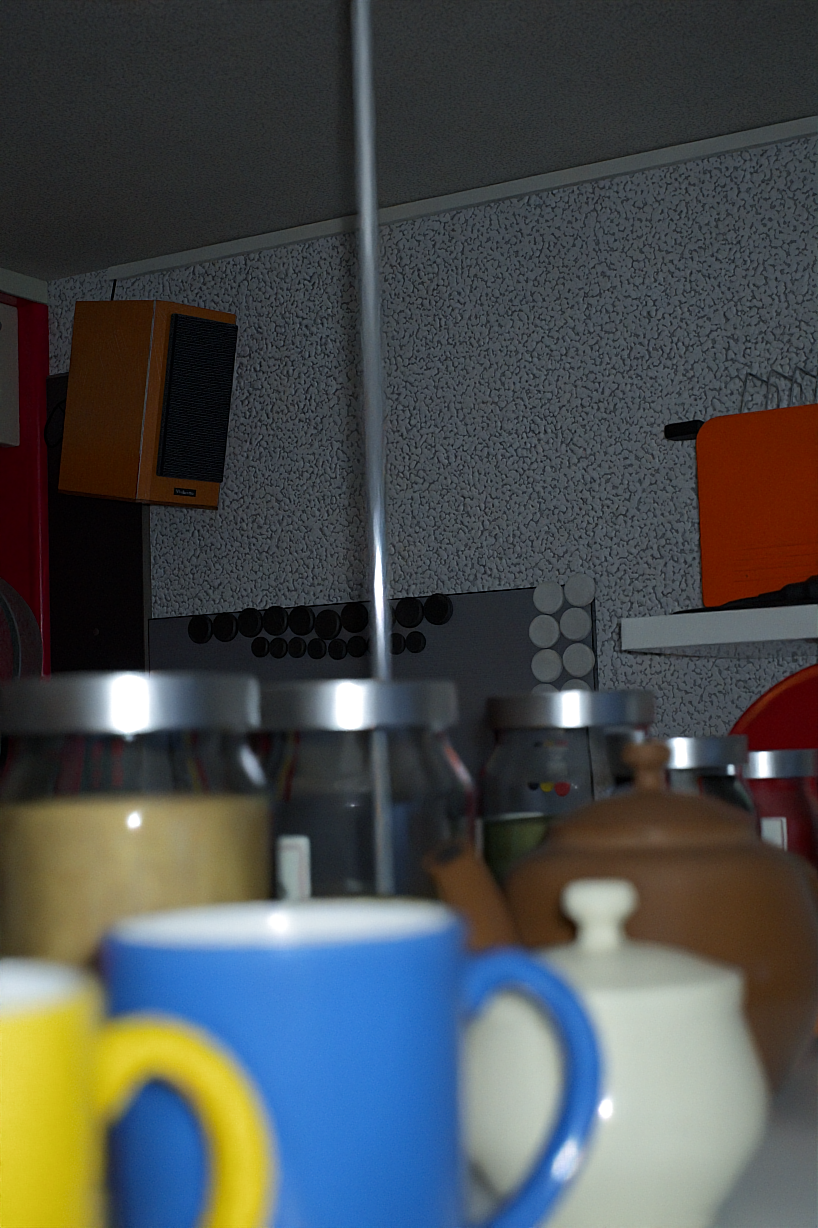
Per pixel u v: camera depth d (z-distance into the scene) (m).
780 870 0.627
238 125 1.642
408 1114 0.368
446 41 1.462
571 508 1.778
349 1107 0.360
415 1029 0.370
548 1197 0.408
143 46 1.453
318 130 1.662
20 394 2.145
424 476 1.867
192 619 1.994
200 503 1.942
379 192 1.851
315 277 1.952
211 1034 0.360
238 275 2.006
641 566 1.736
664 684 1.717
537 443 1.801
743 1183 0.537
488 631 1.809
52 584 2.115
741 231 1.700
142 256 2.060
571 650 1.752
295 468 1.953
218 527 2.003
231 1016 0.359
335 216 1.929
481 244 1.846
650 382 1.741
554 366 1.795
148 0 1.365
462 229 1.859
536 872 0.635
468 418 1.844
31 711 0.571
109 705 0.563
